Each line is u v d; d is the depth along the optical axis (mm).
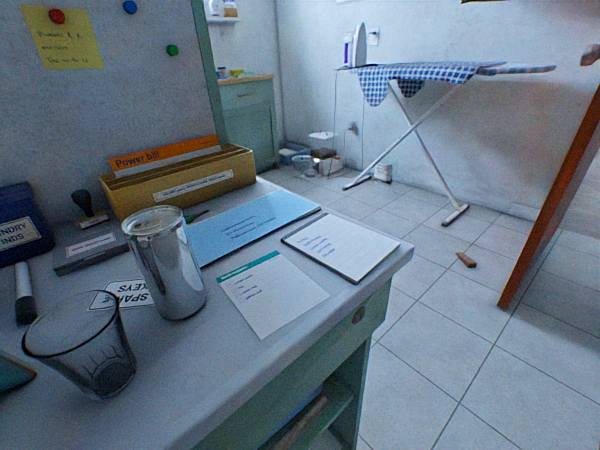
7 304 327
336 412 572
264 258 372
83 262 375
